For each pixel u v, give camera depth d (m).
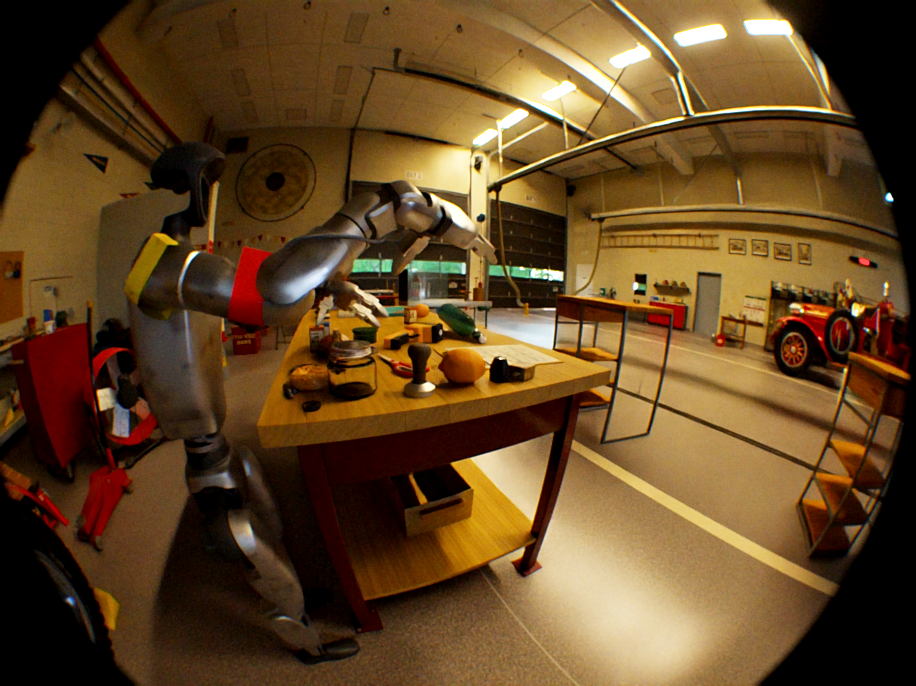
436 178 9.167
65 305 1.253
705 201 6.247
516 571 0.869
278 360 3.570
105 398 0.878
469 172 9.609
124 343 2.255
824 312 1.948
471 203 9.782
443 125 7.737
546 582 0.795
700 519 0.884
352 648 0.493
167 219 0.272
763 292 4.888
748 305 5.449
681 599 0.510
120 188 2.098
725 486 1.036
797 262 3.525
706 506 0.952
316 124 6.929
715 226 6.137
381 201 0.320
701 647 0.245
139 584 0.325
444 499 0.869
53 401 0.446
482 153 9.645
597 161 9.008
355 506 0.968
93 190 1.389
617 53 3.111
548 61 3.531
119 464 0.894
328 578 0.783
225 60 2.741
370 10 2.294
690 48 1.904
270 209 7.140
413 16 2.558
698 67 2.294
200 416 0.316
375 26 3.129
